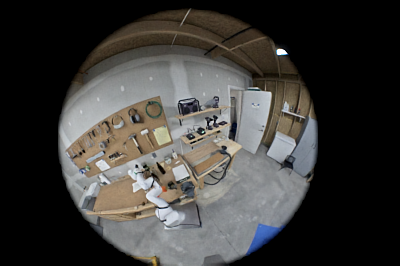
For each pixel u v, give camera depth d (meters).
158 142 1.069
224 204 1.015
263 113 1.226
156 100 0.809
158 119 0.930
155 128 0.962
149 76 0.641
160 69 0.651
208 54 0.737
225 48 0.457
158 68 0.633
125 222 0.654
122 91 0.567
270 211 0.446
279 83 0.761
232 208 0.889
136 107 0.729
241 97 1.633
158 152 1.167
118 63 0.355
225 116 1.529
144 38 0.254
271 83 1.004
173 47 0.528
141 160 1.075
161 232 0.649
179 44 0.513
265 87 1.217
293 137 0.853
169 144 1.172
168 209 0.434
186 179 0.884
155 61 0.565
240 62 0.912
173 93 0.882
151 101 0.736
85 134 0.421
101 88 0.387
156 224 0.788
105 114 0.554
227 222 0.687
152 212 0.902
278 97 1.009
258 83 1.419
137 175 0.582
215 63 0.865
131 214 0.708
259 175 1.231
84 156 0.459
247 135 1.926
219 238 0.466
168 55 0.579
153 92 0.764
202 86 1.002
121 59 0.345
